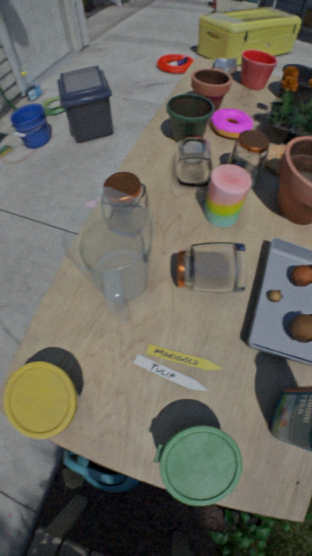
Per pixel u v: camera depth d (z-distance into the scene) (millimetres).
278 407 359
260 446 354
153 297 453
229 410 378
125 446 356
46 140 1786
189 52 2466
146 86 2127
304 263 477
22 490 934
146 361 408
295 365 404
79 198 1582
